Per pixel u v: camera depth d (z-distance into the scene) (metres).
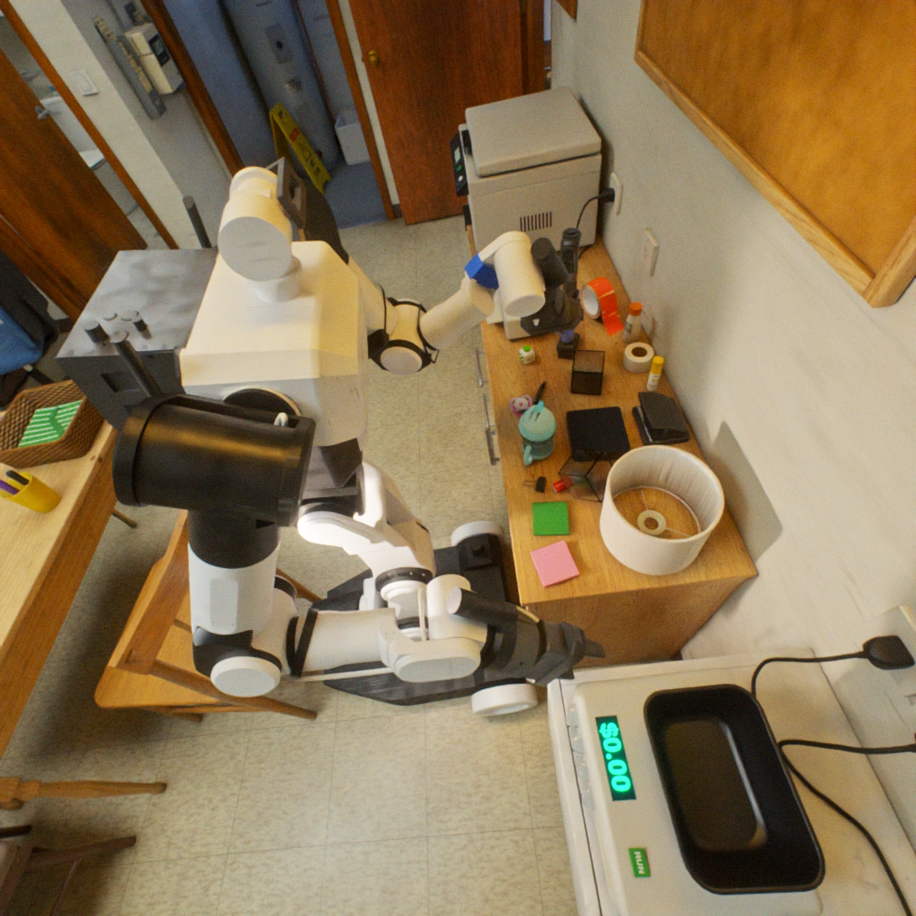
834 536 0.655
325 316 0.522
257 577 0.479
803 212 0.595
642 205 1.176
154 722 1.617
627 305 1.360
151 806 1.472
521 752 1.391
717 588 0.952
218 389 0.474
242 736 1.544
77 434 1.352
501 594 1.487
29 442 1.401
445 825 1.320
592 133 1.319
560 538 0.975
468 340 2.506
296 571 1.868
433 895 1.241
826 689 0.711
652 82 1.021
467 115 1.556
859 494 0.598
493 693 1.319
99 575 2.014
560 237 1.520
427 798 1.363
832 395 0.618
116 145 2.392
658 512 0.973
